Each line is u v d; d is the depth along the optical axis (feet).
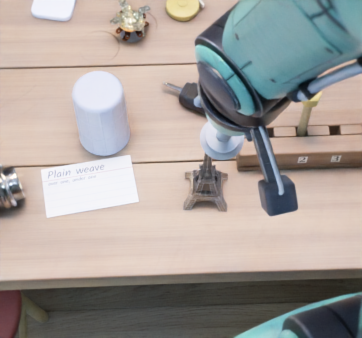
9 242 3.313
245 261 3.267
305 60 1.229
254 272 3.253
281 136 3.400
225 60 1.558
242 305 5.713
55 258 3.276
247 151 3.361
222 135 2.384
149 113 3.636
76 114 3.343
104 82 3.288
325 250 3.292
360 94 3.685
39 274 3.241
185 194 3.424
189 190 3.434
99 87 3.275
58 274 3.241
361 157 3.408
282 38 1.236
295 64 1.276
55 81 3.726
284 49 1.263
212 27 1.596
